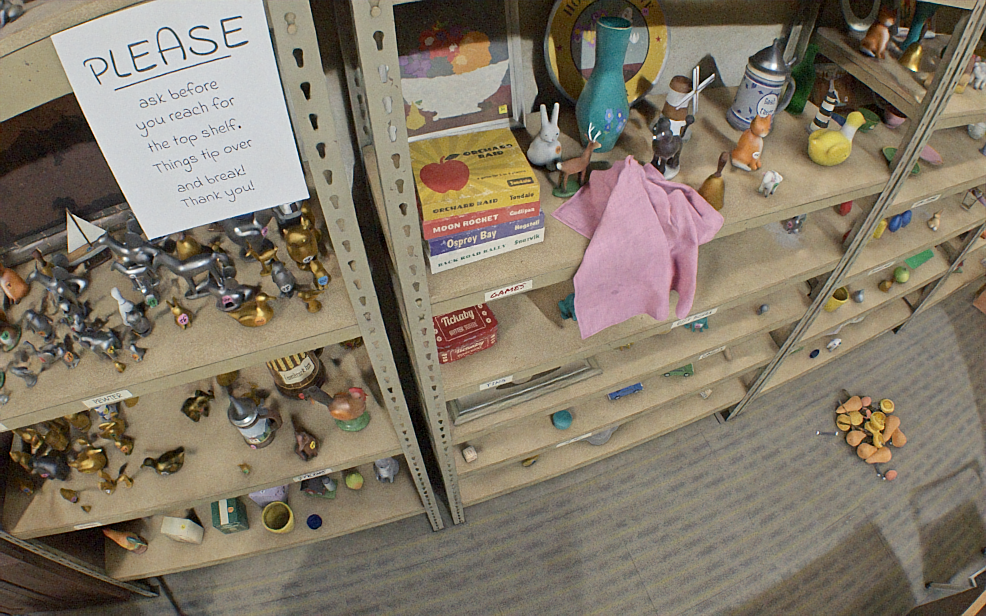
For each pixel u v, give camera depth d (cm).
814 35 117.4
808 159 106.2
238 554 141.5
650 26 106.8
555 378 129.3
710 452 192.9
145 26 38.2
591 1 100.2
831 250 127.5
